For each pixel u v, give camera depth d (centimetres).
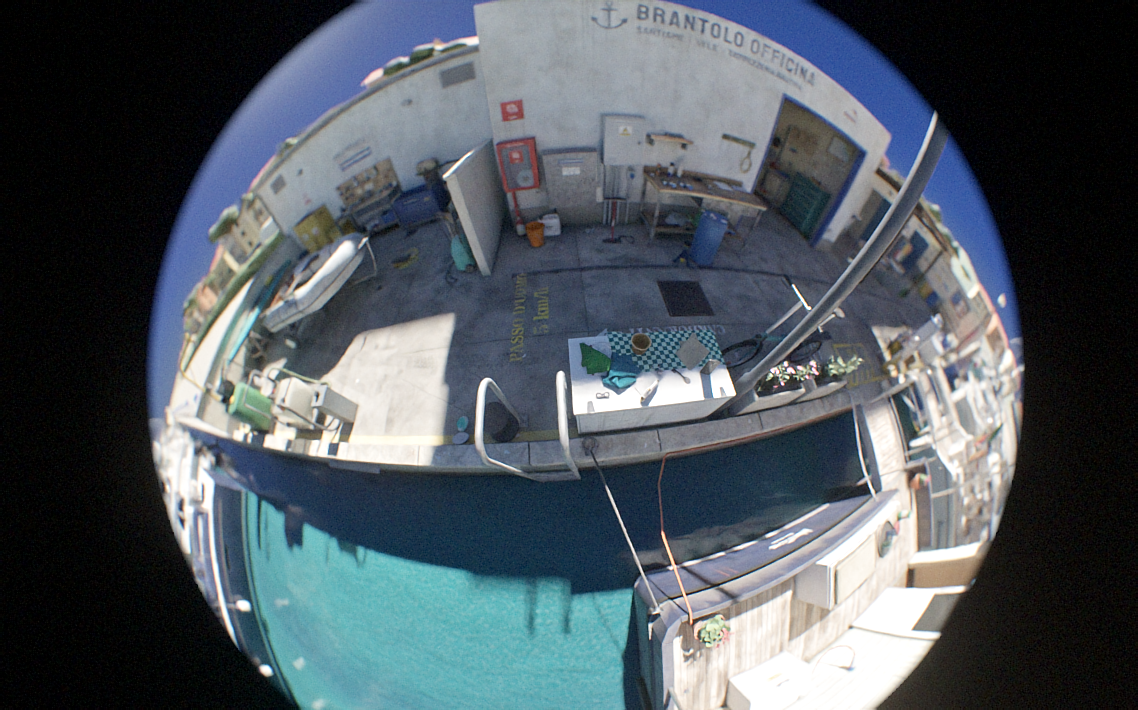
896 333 253.6
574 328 238.8
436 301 263.6
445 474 261.2
